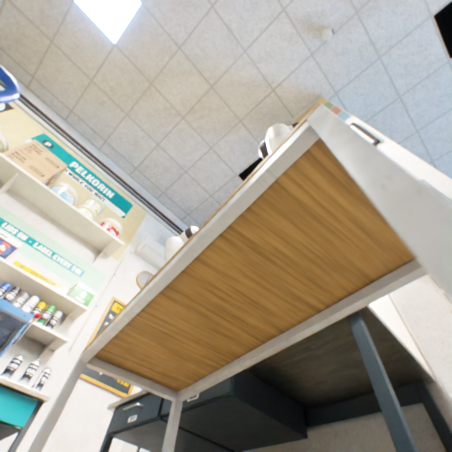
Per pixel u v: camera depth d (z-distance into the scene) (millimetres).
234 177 4317
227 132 3906
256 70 3424
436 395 1088
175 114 3812
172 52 3374
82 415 2181
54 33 3346
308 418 1315
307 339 992
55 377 2182
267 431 1200
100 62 3497
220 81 3526
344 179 502
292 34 3180
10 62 3573
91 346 880
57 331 2376
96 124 3977
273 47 3268
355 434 1192
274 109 3679
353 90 3477
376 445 1117
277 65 3375
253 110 3706
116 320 787
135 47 3371
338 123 335
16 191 2766
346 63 3311
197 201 4634
